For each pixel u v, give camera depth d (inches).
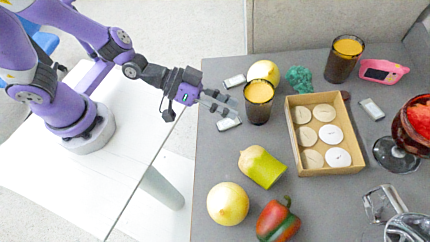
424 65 26.23
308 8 26.99
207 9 92.39
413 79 26.84
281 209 19.26
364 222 20.79
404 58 28.29
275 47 31.75
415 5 26.85
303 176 22.95
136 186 23.94
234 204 19.54
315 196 22.22
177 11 93.92
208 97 28.94
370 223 20.24
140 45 87.20
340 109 24.90
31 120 29.42
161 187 44.06
